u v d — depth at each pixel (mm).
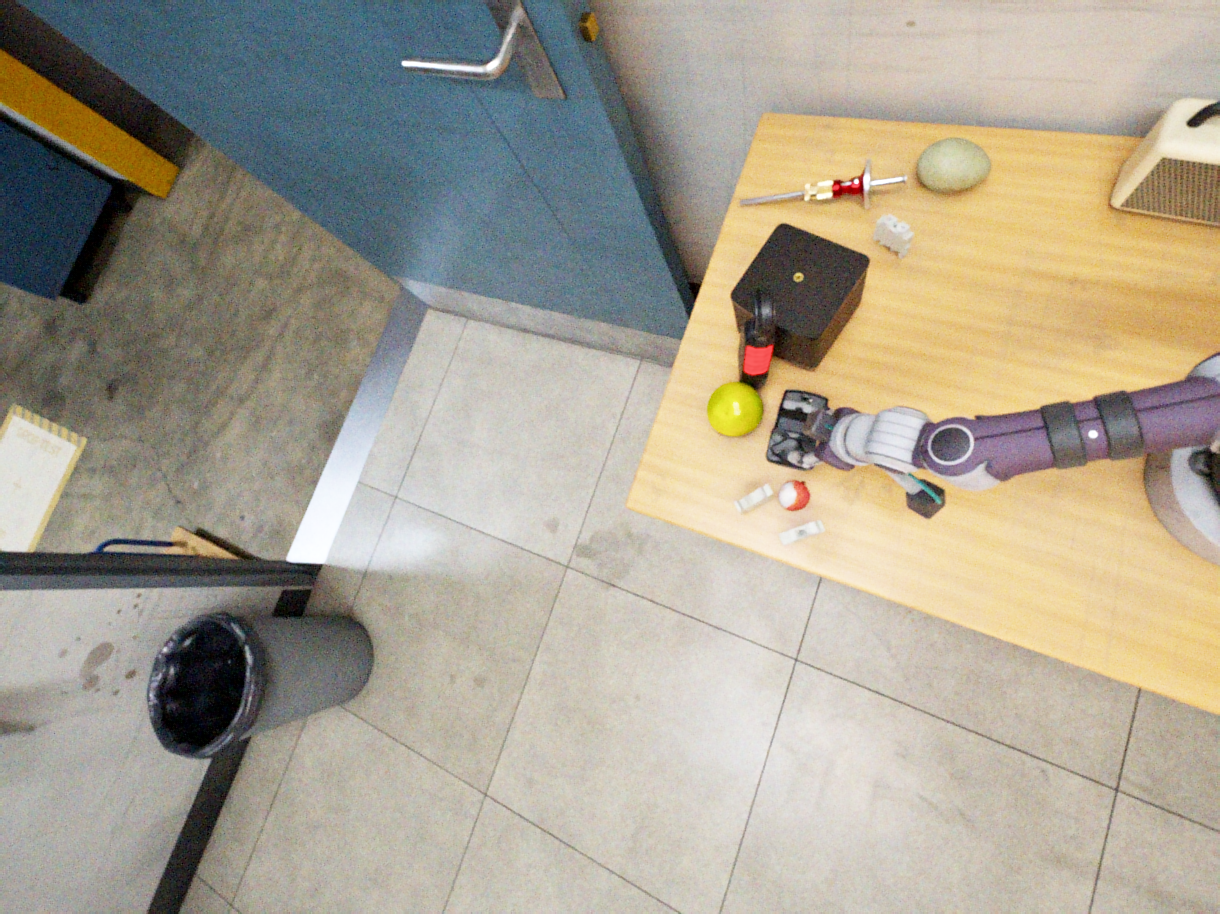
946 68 668
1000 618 583
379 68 715
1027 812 1096
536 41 575
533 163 804
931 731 1172
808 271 622
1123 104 637
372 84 753
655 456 736
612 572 1452
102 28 853
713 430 720
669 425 740
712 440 718
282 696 1298
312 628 1456
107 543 1683
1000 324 647
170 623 1349
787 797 1222
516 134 751
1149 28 557
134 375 2204
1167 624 542
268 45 749
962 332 658
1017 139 689
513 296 1423
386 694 1566
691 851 1254
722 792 1262
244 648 1231
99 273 2429
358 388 1847
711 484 705
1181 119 542
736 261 764
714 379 735
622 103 678
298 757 1603
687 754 1301
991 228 674
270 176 1202
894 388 666
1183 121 540
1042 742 1114
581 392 1598
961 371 648
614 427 1543
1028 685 1141
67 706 1197
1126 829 1048
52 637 1137
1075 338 621
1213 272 597
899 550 626
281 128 969
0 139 2043
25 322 2513
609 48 811
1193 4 526
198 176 2375
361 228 1322
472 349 1746
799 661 1276
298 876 1521
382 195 1096
